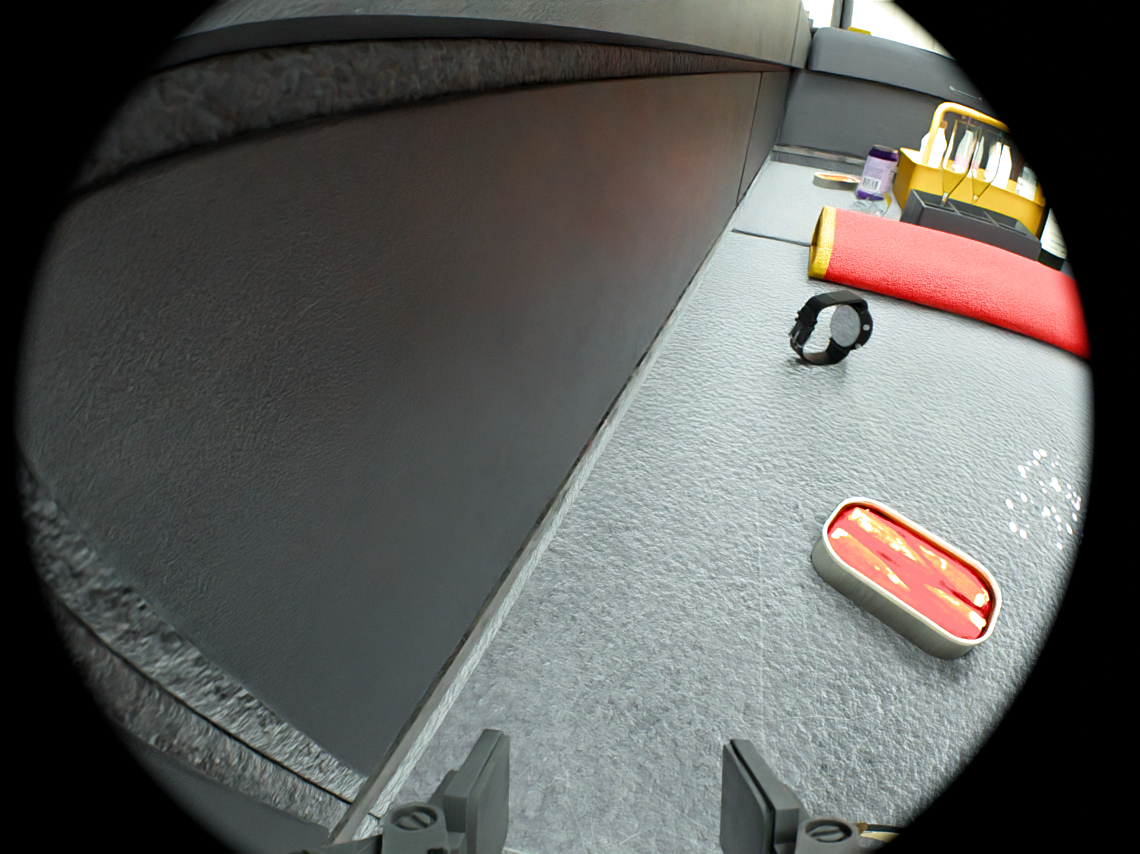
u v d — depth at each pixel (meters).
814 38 1.062
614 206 0.210
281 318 0.077
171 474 0.066
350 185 0.081
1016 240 0.671
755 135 0.699
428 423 0.127
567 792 0.195
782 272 0.644
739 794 0.100
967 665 0.229
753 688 0.229
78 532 0.058
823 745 0.206
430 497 0.140
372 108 0.081
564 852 0.176
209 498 0.074
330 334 0.088
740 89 0.446
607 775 0.200
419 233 0.102
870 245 0.593
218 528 0.077
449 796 0.089
